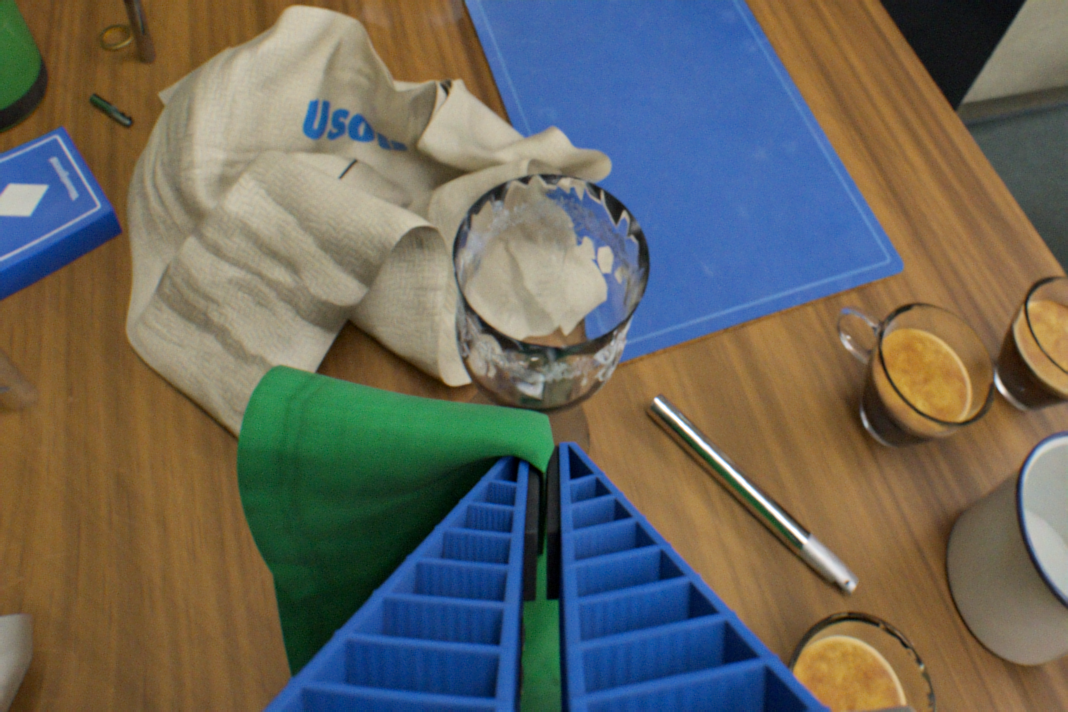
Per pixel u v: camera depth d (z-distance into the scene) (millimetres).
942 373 438
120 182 430
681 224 503
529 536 125
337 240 357
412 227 365
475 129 453
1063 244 1682
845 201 550
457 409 147
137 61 478
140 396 370
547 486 153
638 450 419
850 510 430
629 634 91
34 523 328
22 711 298
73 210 393
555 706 194
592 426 421
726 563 398
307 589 188
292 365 364
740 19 636
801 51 642
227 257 360
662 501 407
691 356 458
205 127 386
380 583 220
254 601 335
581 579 107
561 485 135
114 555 329
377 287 397
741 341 472
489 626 96
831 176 561
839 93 624
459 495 180
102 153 437
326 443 141
